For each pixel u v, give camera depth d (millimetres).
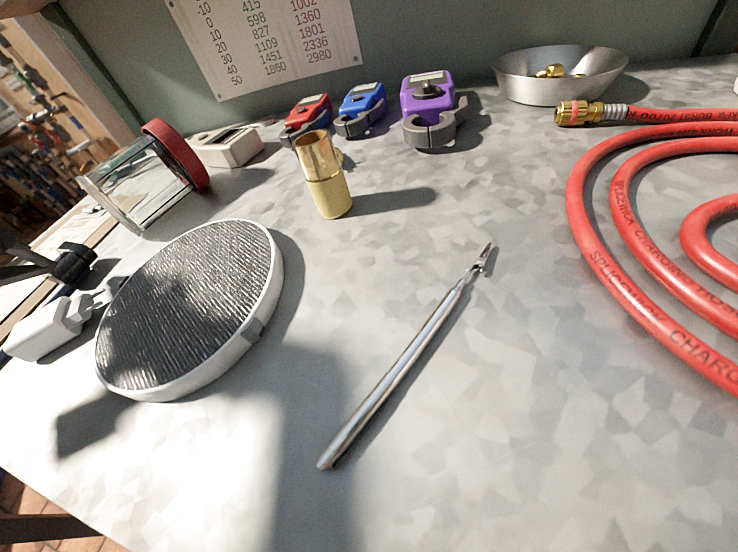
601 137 232
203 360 155
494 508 97
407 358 138
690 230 139
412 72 416
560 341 132
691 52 314
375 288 180
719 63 282
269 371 159
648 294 134
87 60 451
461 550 91
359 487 113
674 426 97
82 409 170
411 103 283
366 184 259
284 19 381
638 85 283
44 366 207
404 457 117
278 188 295
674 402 102
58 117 2089
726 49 292
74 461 146
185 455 136
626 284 129
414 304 166
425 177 246
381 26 373
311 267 206
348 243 213
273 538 106
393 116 354
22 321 212
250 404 148
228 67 448
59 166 2401
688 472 87
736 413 93
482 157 248
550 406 115
